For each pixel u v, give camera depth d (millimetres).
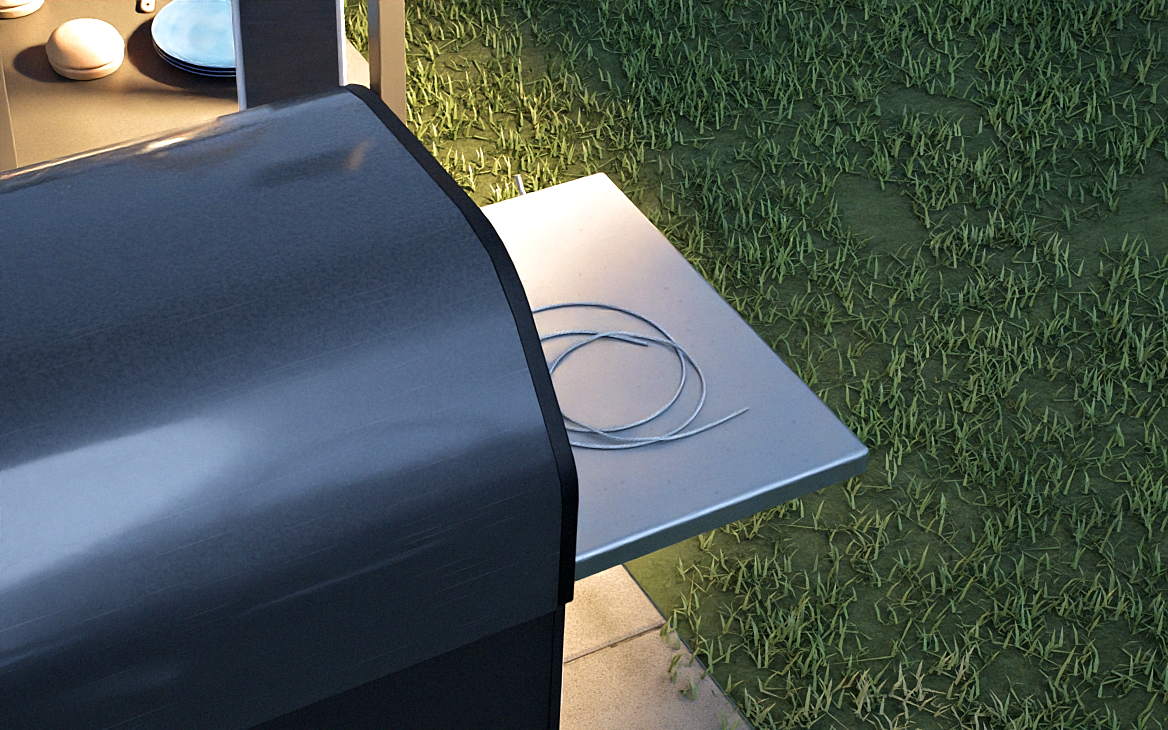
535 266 1901
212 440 1400
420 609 1498
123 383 1386
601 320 1847
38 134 2729
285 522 1417
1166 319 3291
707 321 1852
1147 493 2972
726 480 1701
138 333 1408
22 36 2900
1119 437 3061
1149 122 3679
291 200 1518
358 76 2859
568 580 1564
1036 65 3783
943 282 3335
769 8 3943
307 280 1456
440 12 3858
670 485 1695
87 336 1400
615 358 1810
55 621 1356
